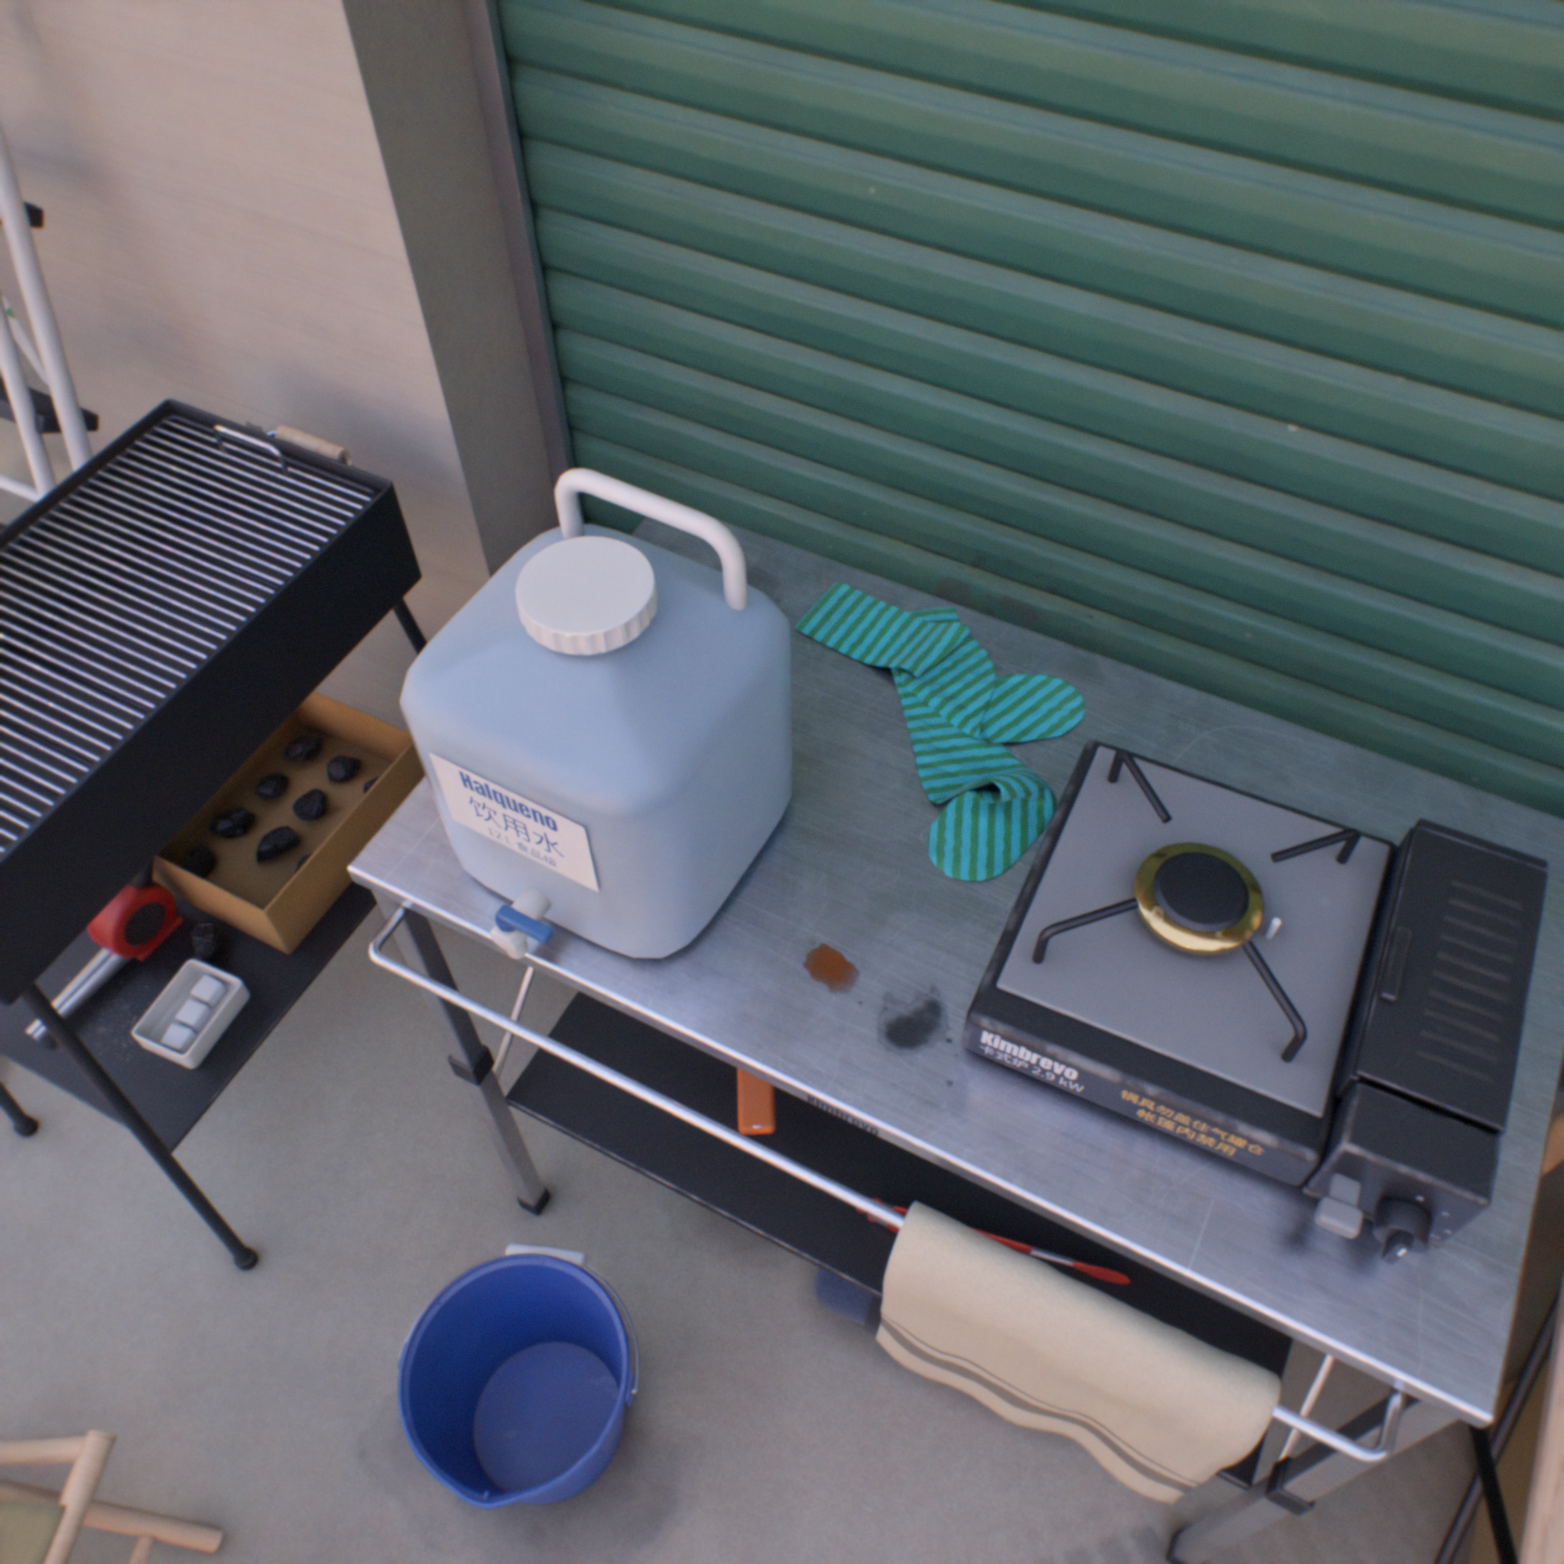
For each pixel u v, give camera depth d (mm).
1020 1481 1531
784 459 1573
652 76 1274
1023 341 1296
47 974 1642
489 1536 1502
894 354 1377
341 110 1254
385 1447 1558
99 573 1516
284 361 1586
